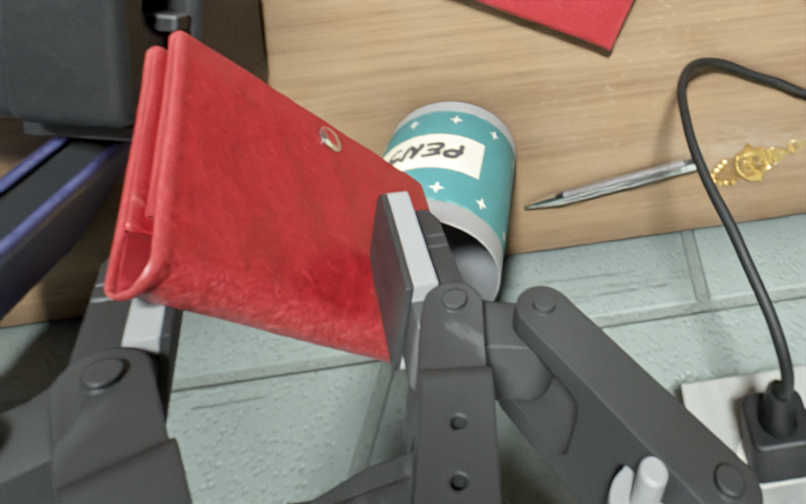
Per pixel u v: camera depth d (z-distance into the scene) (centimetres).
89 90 23.6
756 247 41.4
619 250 42.3
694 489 9.6
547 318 12.3
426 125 34.2
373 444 31.8
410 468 9.1
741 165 40.7
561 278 40.5
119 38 23.5
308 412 33.7
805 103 39.2
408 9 33.9
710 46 36.8
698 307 37.5
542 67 36.3
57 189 28.7
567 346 11.7
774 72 38.0
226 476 31.0
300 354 37.1
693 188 41.3
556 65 36.3
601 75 36.9
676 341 35.5
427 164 30.9
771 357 34.1
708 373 33.6
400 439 31.9
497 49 35.5
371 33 34.3
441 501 8.1
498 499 8.3
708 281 39.2
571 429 12.1
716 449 10.4
